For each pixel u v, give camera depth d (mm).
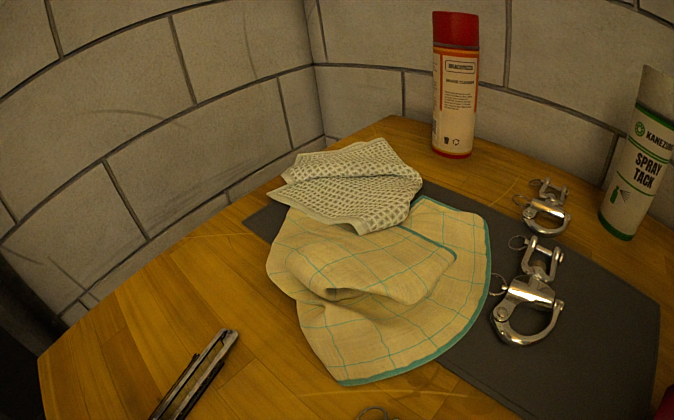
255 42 492
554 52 267
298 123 681
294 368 217
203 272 304
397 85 512
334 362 207
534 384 169
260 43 501
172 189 525
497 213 307
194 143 516
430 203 331
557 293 219
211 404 199
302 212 333
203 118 504
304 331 225
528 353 188
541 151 384
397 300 230
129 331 256
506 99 378
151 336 250
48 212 344
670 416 79
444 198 337
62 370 222
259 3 444
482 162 394
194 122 495
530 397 163
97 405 195
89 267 444
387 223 278
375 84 546
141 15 309
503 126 412
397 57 468
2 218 272
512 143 418
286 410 193
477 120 443
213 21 407
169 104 440
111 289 498
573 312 201
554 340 189
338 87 617
